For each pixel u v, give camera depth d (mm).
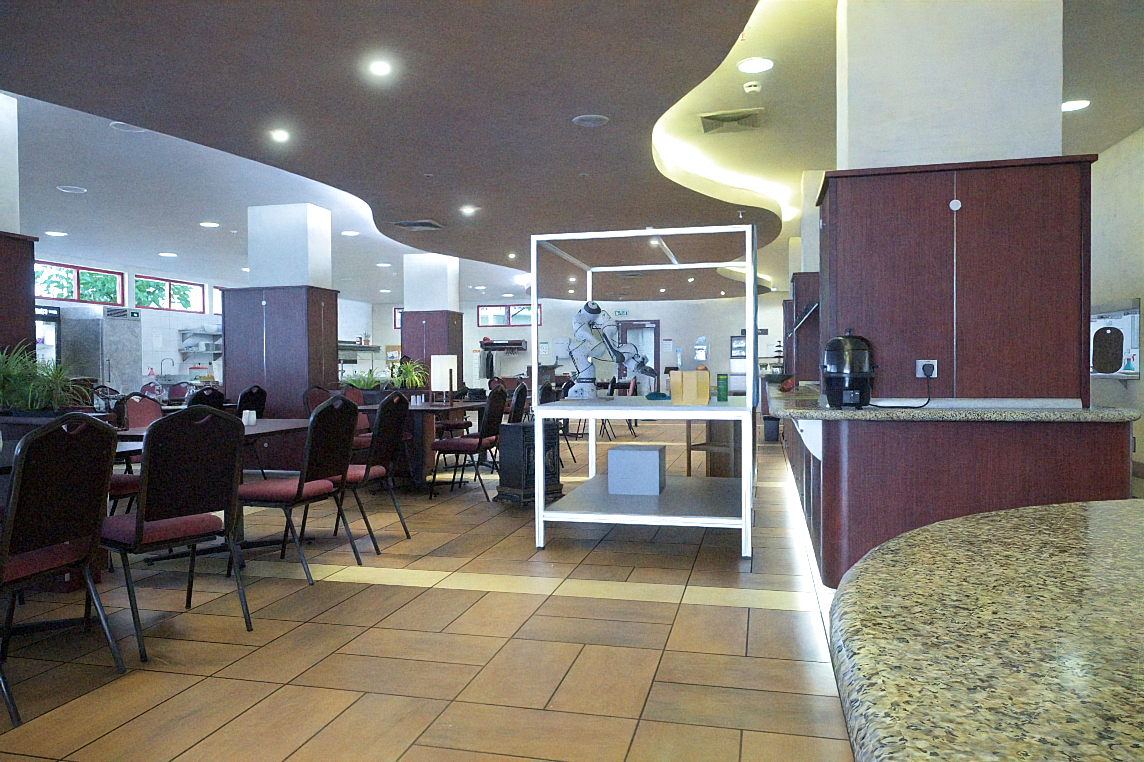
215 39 3610
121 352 11567
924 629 530
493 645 3081
